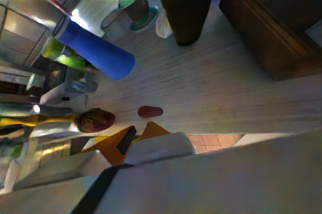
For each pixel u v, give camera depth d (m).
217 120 0.125
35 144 0.541
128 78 0.232
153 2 0.255
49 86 0.335
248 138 0.658
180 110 0.151
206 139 0.839
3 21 0.295
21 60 0.462
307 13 0.076
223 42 0.143
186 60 0.167
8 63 0.366
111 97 0.248
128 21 0.296
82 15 0.290
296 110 0.095
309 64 0.072
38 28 0.326
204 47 0.156
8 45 0.375
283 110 0.099
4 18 0.287
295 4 0.081
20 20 0.296
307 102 0.092
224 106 0.124
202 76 0.147
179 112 0.151
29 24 0.310
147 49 0.223
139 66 0.223
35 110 0.313
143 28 0.233
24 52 0.417
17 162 0.519
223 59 0.138
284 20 0.082
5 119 0.133
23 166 0.484
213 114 0.128
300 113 0.093
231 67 0.131
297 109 0.094
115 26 0.257
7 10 0.269
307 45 0.072
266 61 0.103
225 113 0.122
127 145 0.055
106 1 0.264
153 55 0.209
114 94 0.245
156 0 0.250
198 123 0.135
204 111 0.134
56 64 0.360
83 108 0.307
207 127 0.128
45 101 0.337
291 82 0.101
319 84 0.091
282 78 0.094
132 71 0.231
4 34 0.332
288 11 0.082
